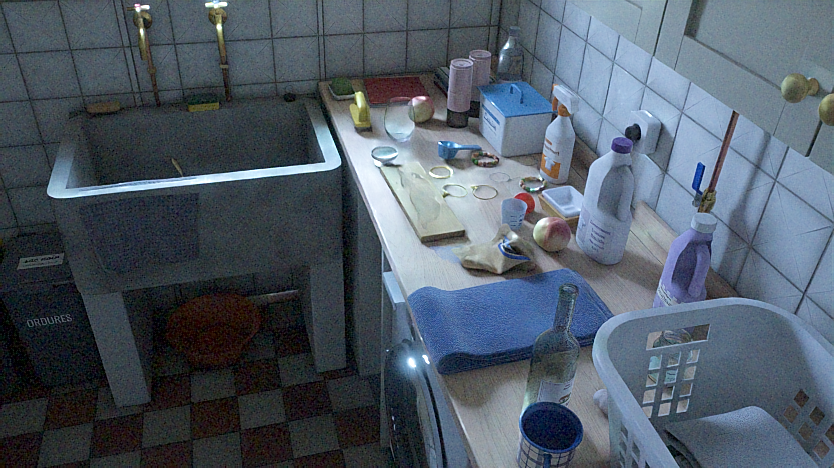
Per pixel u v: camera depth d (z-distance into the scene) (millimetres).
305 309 2579
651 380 1276
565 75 2011
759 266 1351
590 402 1227
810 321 1245
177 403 2338
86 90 2173
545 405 1110
